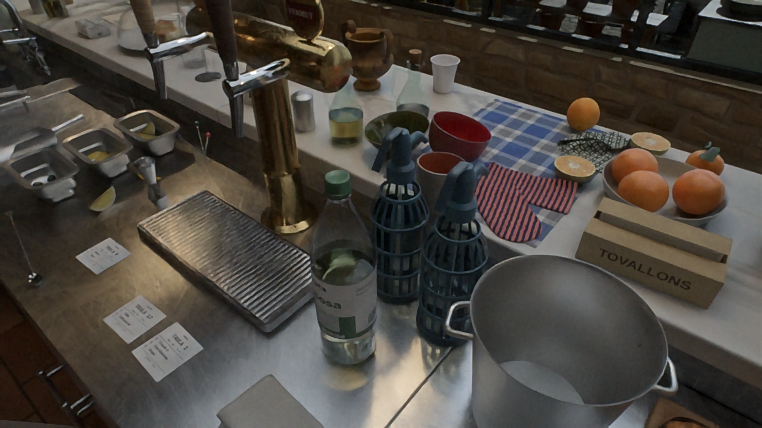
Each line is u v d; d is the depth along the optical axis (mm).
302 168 1054
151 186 1029
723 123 2234
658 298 643
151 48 724
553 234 747
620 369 583
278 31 706
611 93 2480
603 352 616
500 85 2887
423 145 964
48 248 922
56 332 765
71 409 772
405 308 799
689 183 742
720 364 593
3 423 1396
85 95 1470
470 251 628
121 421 647
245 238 905
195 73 1266
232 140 1198
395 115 949
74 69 1636
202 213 966
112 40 1478
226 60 605
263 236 909
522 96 2819
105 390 684
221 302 812
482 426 612
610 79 2454
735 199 815
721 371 637
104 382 694
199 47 779
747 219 773
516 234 740
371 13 3248
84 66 1614
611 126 2569
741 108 2155
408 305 804
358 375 700
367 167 901
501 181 848
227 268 870
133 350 736
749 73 2151
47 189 991
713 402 663
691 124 2323
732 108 2182
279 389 664
